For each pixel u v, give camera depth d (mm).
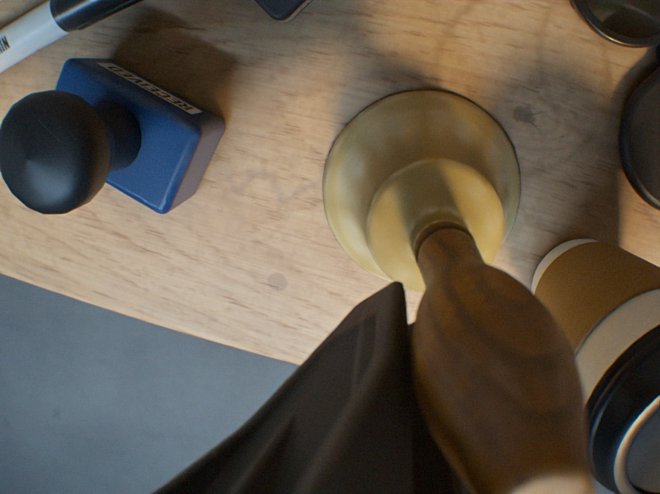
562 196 189
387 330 85
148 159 166
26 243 223
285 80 185
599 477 118
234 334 228
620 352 111
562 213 191
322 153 193
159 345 1323
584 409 55
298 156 195
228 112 191
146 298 226
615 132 177
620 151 170
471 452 53
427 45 174
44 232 220
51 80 192
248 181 201
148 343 1325
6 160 122
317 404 84
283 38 179
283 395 93
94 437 1498
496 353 59
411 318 215
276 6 163
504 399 53
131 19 180
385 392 69
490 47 172
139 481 1551
